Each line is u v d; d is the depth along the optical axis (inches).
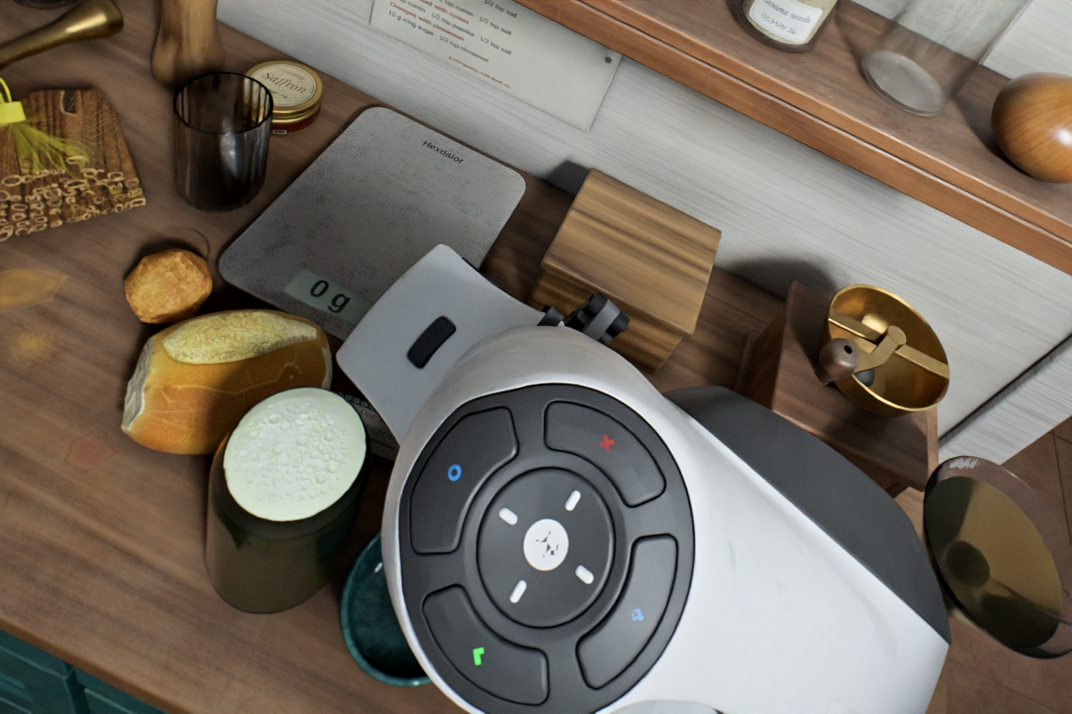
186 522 18.50
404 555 7.15
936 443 27.92
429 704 17.65
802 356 23.89
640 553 7.02
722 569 7.45
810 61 19.59
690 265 25.43
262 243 23.57
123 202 23.40
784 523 8.53
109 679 16.54
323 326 22.38
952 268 27.48
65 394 19.52
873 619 8.41
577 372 7.91
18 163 20.84
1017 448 30.68
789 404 22.46
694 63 17.92
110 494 18.37
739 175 27.83
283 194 25.05
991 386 30.04
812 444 9.60
